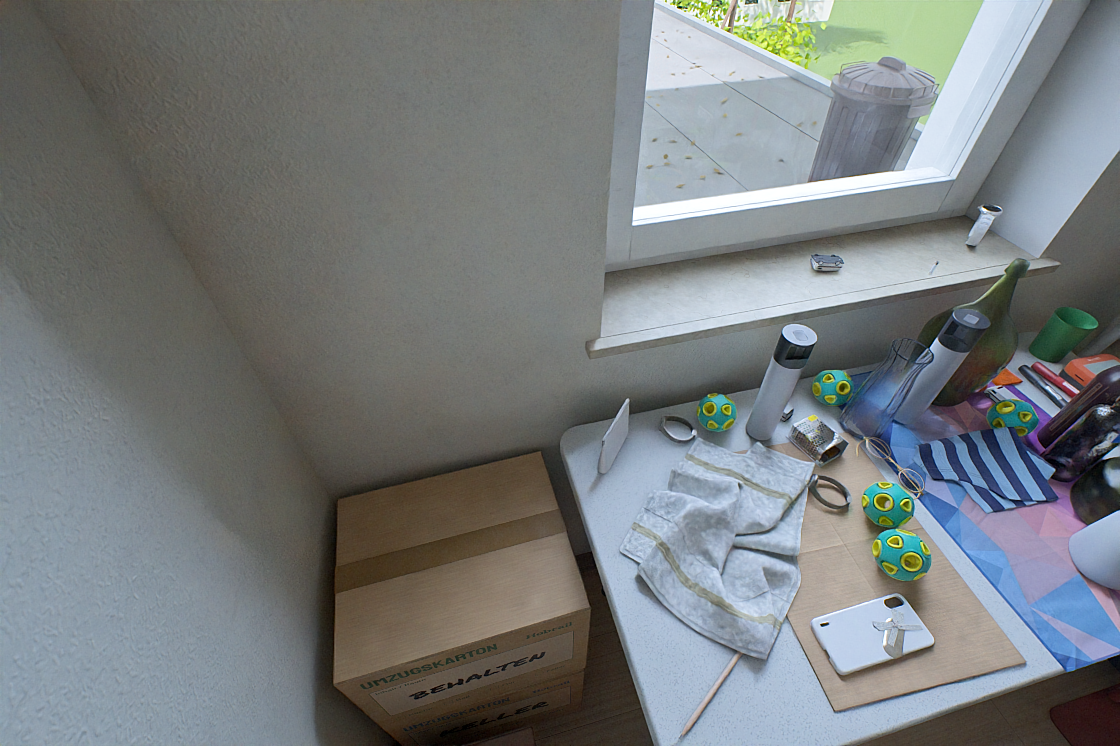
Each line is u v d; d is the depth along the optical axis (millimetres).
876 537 860
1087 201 1035
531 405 1040
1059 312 1133
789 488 896
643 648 748
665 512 893
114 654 430
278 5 523
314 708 806
